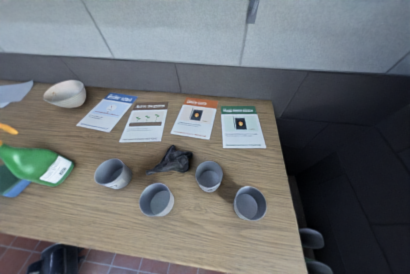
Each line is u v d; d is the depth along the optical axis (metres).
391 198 0.567
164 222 0.341
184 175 0.410
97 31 0.467
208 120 0.536
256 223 0.339
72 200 0.372
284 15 0.375
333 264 0.797
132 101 0.603
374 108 0.577
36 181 0.350
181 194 0.379
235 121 0.532
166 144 0.473
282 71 0.499
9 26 0.490
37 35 0.504
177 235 0.326
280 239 0.320
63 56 0.561
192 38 0.448
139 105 0.588
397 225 0.540
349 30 0.383
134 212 0.354
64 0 0.409
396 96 0.522
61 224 0.340
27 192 0.384
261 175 0.408
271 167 0.423
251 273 0.287
